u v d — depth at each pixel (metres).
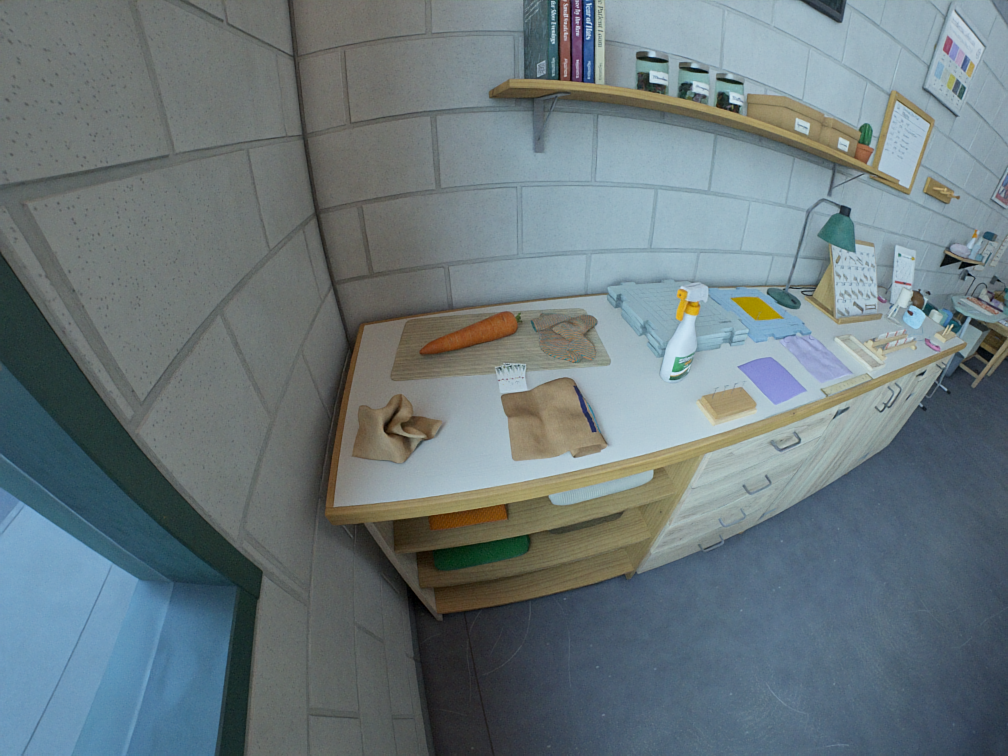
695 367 0.808
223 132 0.332
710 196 0.960
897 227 1.170
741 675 0.844
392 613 0.871
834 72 0.684
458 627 1.097
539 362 0.826
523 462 0.613
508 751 0.738
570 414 0.685
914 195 1.055
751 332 0.914
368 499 0.550
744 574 1.164
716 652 0.937
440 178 0.806
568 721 0.815
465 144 0.764
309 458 0.617
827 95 0.741
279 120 0.506
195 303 0.315
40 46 0.084
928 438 1.541
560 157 0.828
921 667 0.638
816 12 0.557
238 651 0.251
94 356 0.165
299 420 0.603
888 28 0.566
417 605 1.157
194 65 0.237
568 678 0.940
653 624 1.068
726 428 0.653
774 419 0.662
